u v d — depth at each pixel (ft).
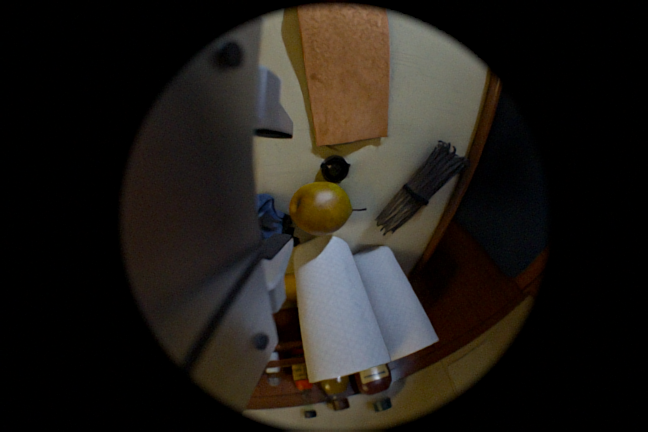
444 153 0.774
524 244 1.542
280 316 1.607
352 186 0.912
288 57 0.482
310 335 0.707
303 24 0.394
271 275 0.228
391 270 1.138
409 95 0.657
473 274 1.943
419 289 1.842
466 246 2.329
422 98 0.673
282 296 0.242
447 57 0.548
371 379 1.029
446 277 1.943
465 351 1.249
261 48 0.437
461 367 1.132
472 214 2.382
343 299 0.788
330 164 0.764
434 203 1.157
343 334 0.660
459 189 1.069
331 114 0.642
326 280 0.864
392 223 1.000
